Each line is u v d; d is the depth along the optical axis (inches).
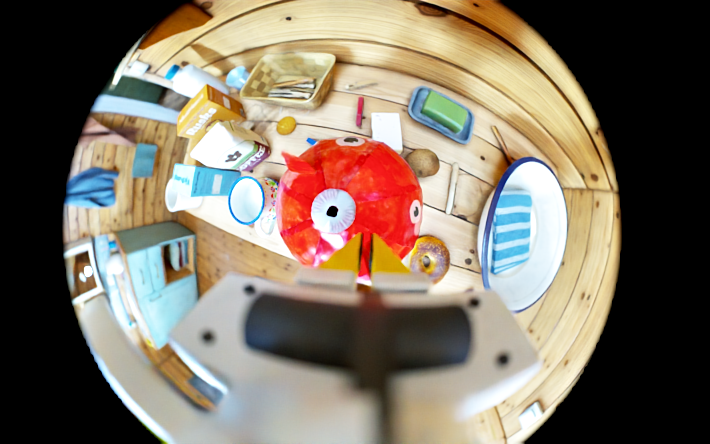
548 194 8.46
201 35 5.01
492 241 12.71
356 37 8.25
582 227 6.65
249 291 2.73
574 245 8.09
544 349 7.60
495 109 9.95
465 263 13.61
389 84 12.16
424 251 13.25
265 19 5.66
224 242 51.08
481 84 8.07
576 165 5.34
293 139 14.39
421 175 12.04
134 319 29.42
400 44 7.88
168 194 13.93
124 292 26.62
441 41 5.81
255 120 14.66
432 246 13.01
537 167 7.57
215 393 36.46
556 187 7.06
